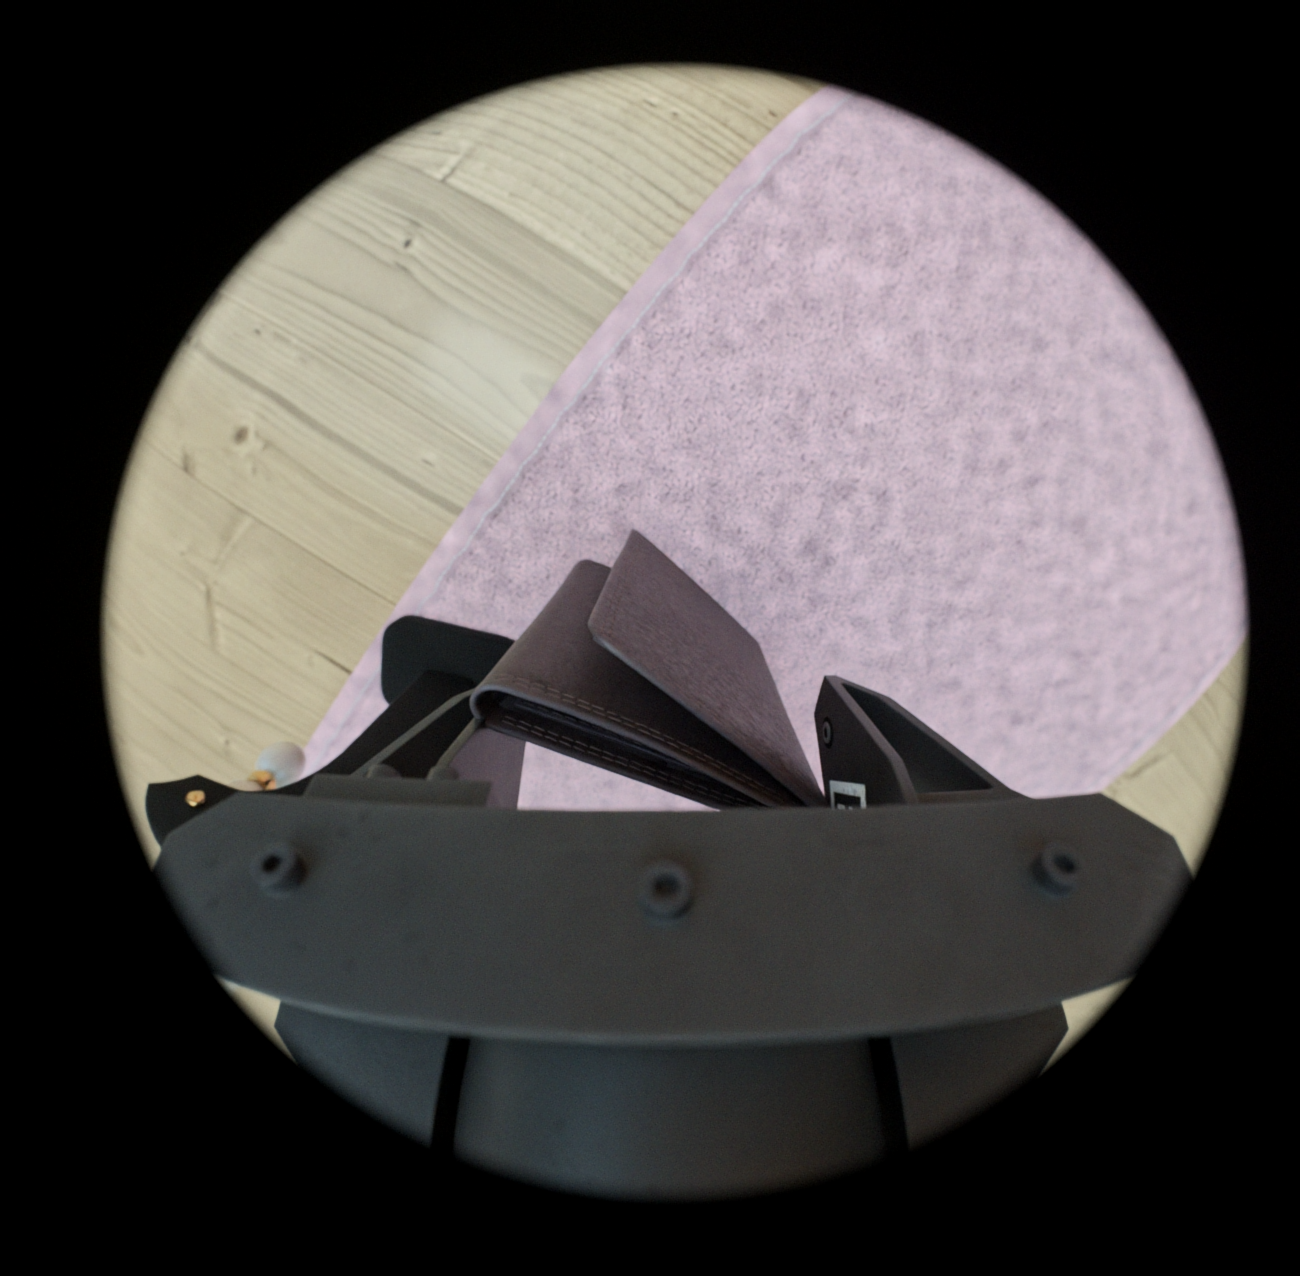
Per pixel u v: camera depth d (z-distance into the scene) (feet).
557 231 0.509
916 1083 0.175
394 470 0.603
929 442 0.582
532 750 0.739
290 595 0.662
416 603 0.654
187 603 0.664
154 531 0.621
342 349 0.548
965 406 0.566
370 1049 0.182
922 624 0.669
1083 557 0.634
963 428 0.575
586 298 0.537
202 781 0.380
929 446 0.584
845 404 0.567
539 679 0.323
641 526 0.619
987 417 0.570
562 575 0.641
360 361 0.554
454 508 0.622
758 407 0.569
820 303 0.527
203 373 0.546
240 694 0.720
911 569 0.640
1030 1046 0.178
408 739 0.318
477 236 0.508
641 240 0.514
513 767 0.372
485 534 0.621
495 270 0.523
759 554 0.632
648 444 0.584
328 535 0.632
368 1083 0.170
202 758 0.768
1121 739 0.746
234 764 0.771
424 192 0.486
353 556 0.643
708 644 0.448
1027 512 0.612
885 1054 0.193
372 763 0.302
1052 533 0.622
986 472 0.594
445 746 0.348
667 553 0.631
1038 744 0.744
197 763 0.772
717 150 0.478
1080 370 0.545
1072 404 0.561
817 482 0.600
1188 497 0.599
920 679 0.699
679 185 0.493
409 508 0.621
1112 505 0.607
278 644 0.689
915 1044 0.187
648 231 0.511
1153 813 0.830
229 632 0.681
